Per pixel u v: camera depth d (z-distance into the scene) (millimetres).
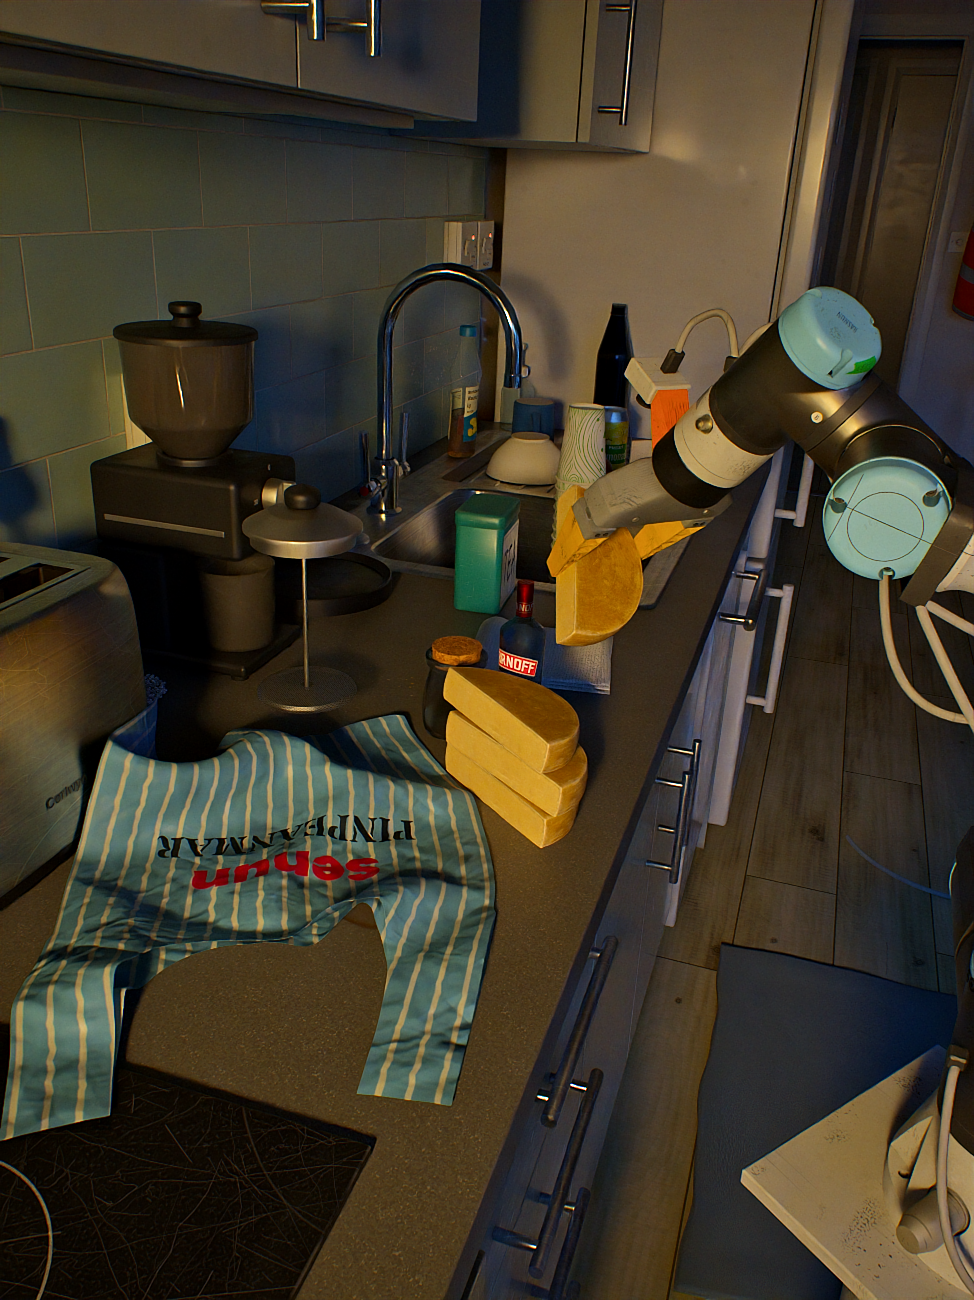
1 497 1002
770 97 1921
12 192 957
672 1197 1614
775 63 1900
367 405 1743
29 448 1026
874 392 663
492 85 1589
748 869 2395
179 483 1003
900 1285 665
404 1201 540
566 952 718
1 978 673
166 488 1010
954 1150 667
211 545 1017
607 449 1856
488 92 1594
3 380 981
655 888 1651
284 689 1061
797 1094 1799
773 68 1903
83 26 569
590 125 1569
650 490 771
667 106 1976
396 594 1314
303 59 783
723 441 717
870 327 663
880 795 2718
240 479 998
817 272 2221
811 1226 699
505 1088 609
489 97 1596
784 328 657
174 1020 646
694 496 764
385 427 1562
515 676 919
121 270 1112
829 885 2355
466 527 1232
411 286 1475
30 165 972
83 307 1066
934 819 2625
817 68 1884
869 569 572
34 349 1012
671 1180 1641
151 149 1128
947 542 552
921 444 614
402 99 951
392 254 1742
